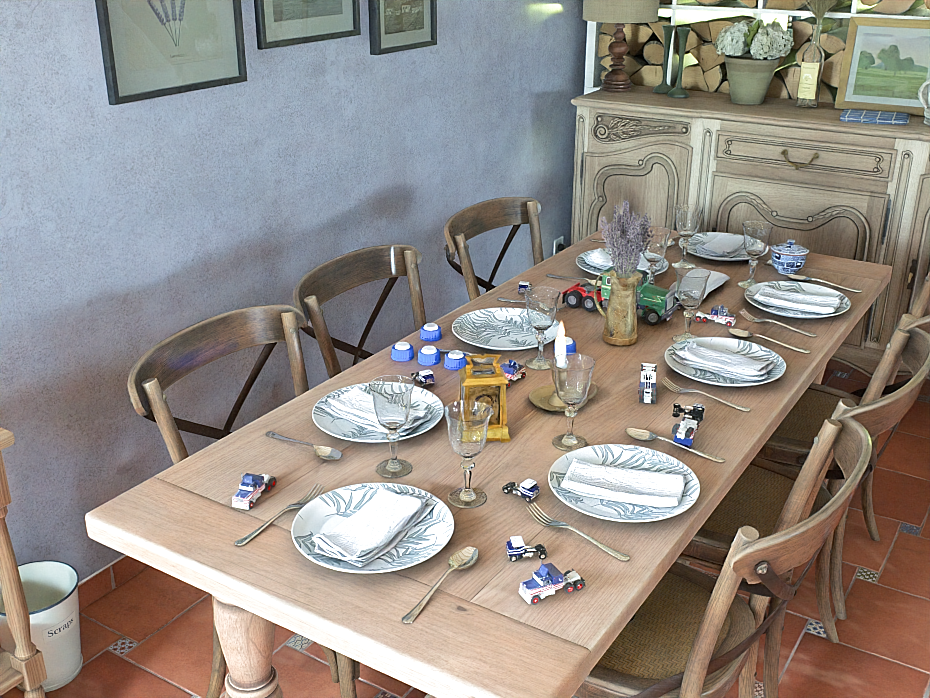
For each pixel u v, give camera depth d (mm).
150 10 2510
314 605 1532
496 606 1531
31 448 2500
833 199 3668
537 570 1551
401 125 3507
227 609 1881
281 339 2419
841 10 3958
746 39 3880
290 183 3091
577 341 2481
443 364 2353
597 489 1794
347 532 1668
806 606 2764
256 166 2951
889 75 3745
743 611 2013
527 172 4346
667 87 4183
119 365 2679
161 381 2149
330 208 3278
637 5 3999
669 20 4258
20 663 2157
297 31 2964
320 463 1928
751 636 1759
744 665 1943
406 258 2820
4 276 2335
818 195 3692
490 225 3249
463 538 1697
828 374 4160
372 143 3391
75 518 2665
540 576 1535
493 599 1546
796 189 3727
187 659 2566
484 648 1443
